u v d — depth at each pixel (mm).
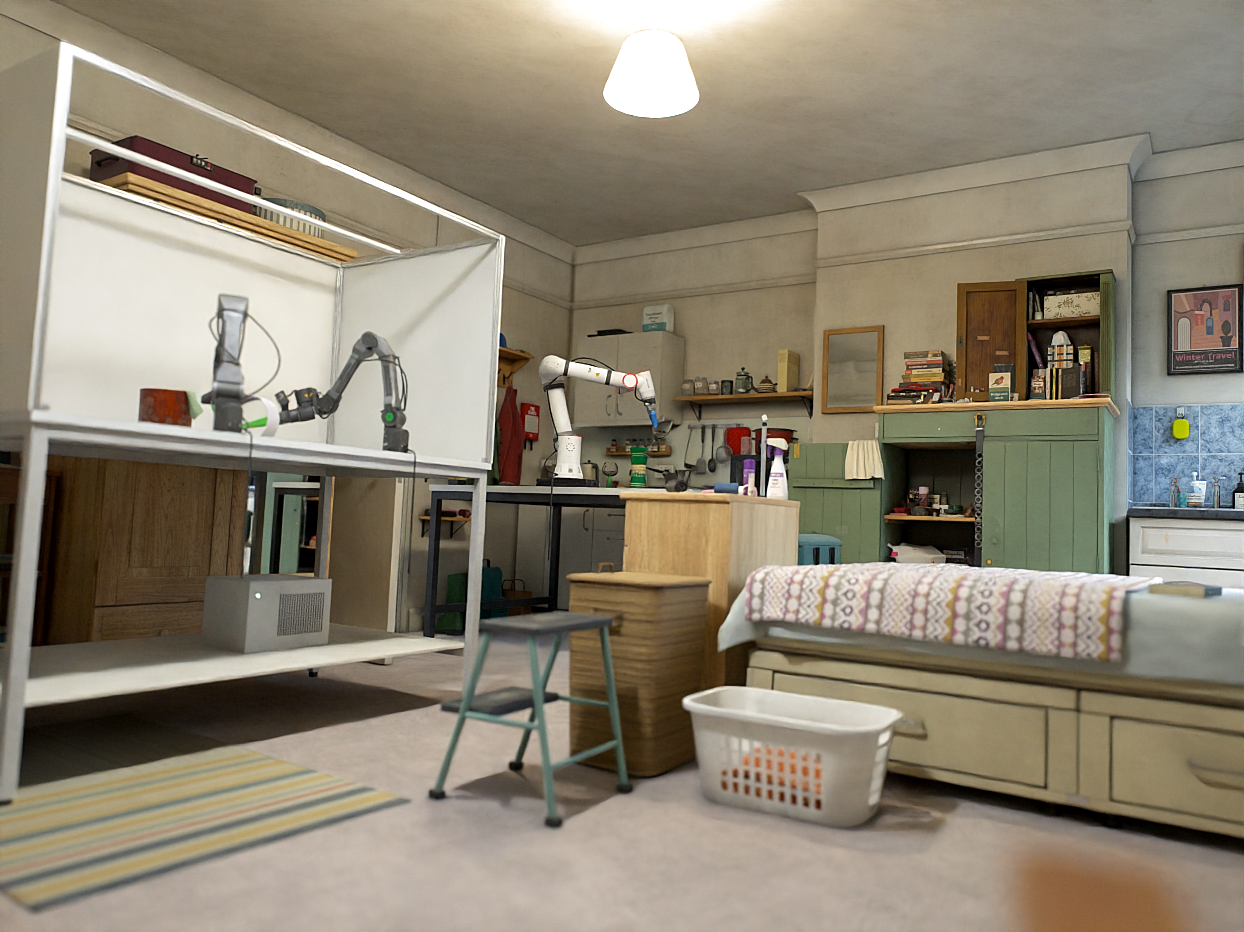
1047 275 4591
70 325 3091
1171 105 4208
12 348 2186
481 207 5933
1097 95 4144
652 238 6429
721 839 2077
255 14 3762
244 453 2604
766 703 2601
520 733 3016
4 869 1732
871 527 4640
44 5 3722
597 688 2630
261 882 1731
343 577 4424
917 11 3539
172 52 4109
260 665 2779
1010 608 2356
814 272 5811
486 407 3528
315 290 3943
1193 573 4053
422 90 4375
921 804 2412
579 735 2655
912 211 5203
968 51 3815
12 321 2198
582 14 3659
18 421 2175
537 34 3825
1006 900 1796
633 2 3560
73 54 2206
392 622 4258
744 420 5983
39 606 3445
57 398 3055
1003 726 2391
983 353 4676
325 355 3987
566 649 5018
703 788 2398
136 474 3485
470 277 3632
